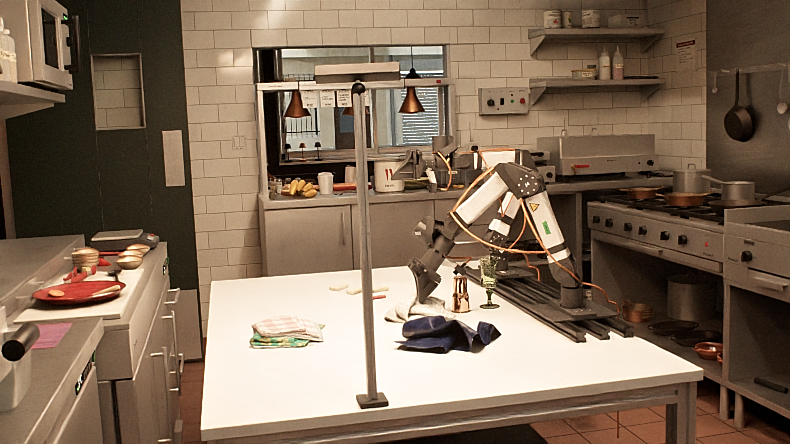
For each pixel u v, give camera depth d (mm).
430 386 1718
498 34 4681
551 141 4445
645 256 4348
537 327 2167
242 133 4409
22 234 4076
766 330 3167
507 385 1703
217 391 1736
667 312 4234
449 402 1623
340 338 2137
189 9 4273
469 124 4701
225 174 4413
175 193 4230
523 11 4700
